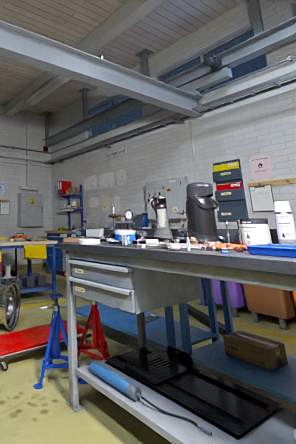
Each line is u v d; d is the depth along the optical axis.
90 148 5.996
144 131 4.912
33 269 6.649
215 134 3.996
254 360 1.668
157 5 3.577
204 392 1.330
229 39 4.036
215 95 4.045
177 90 3.857
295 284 0.811
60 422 1.444
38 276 3.852
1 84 6.079
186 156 4.343
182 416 1.178
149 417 1.185
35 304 3.646
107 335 2.586
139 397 1.302
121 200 5.390
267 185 3.381
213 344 1.947
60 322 1.930
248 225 1.352
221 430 1.115
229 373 1.583
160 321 2.419
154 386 1.378
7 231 6.665
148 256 1.203
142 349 1.780
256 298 2.893
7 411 1.530
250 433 1.102
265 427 1.135
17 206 6.901
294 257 0.861
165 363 1.573
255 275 0.893
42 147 7.578
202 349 1.870
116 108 5.447
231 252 1.039
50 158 7.647
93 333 2.045
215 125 4.007
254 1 3.514
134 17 3.786
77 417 1.480
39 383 1.769
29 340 2.217
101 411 1.527
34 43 2.775
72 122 6.969
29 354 2.212
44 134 7.685
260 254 0.934
